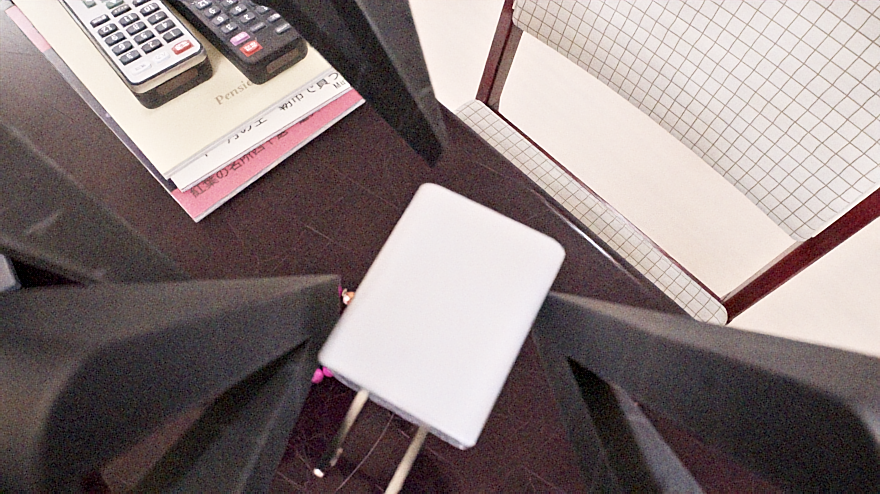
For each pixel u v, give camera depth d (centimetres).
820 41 44.4
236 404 8.2
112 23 36.3
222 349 6.0
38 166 7.7
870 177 46.5
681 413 6.1
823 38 44.1
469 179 38.0
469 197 37.4
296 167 37.7
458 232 9.9
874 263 103.9
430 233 9.9
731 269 101.7
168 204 35.9
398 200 37.0
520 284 9.5
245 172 36.6
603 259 35.9
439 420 8.7
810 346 6.1
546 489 29.7
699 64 52.8
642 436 8.3
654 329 6.8
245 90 38.1
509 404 31.6
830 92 45.6
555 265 9.8
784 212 53.9
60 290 5.7
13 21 41.6
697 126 56.5
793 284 101.0
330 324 10.8
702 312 63.7
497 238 9.8
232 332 6.2
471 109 74.8
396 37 10.5
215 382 5.9
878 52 41.8
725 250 103.3
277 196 36.6
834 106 45.9
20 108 38.6
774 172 52.7
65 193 7.9
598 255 36.0
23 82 39.6
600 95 118.2
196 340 5.3
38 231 7.7
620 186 108.3
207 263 34.3
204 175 35.9
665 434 31.3
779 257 60.1
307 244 35.2
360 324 9.3
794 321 97.8
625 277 35.4
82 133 38.0
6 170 7.5
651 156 111.9
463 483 29.6
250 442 7.7
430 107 11.0
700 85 53.8
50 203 7.8
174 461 7.3
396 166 38.2
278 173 37.4
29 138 37.6
